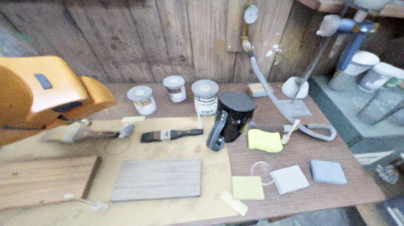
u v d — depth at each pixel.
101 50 0.539
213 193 0.388
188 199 0.374
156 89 0.633
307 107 0.638
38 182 0.354
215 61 0.628
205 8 0.482
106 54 0.553
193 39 0.550
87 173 0.376
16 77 0.166
